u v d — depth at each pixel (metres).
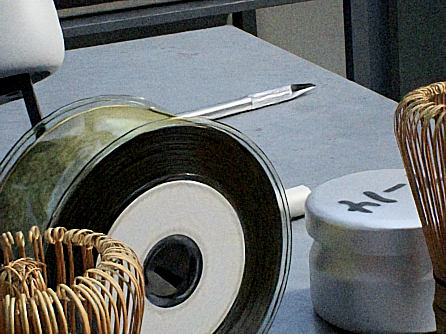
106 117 0.424
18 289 0.293
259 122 0.752
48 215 0.395
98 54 0.952
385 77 3.235
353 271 0.467
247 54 0.916
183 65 0.899
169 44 0.966
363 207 0.472
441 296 0.413
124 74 0.888
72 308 0.324
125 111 0.432
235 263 0.436
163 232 0.415
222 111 0.762
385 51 3.215
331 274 0.474
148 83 0.859
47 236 0.314
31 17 0.444
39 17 0.446
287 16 3.094
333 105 0.774
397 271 0.462
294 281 0.529
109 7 2.336
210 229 0.426
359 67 2.492
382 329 0.468
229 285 0.436
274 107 0.780
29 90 0.448
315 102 0.783
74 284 0.283
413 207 0.468
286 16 3.093
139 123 0.414
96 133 0.413
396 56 3.036
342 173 0.653
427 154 0.387
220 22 3.036
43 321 0.296
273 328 0.488
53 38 0.450
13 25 0.439
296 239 0.573
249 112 0.773
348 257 0.469
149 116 0.426
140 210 0.408
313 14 3.117
